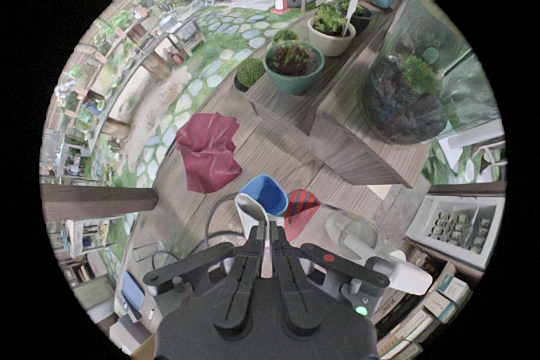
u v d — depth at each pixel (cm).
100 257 141.7
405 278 6.7
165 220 32.8
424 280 6.3
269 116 27.1
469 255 29.2
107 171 148.3
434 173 94.9
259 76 28.1
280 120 25.1
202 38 136.6
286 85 18.3
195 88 135.8
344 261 6.8
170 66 143.1
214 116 31.9
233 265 6.0
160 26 95.3
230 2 155.3
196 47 147.0
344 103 13.0
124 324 23.3
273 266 8.9
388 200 100.8
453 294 26.5
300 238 28.4
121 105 161.2
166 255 31.8
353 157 17.6
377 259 7.9
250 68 26.4
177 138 33.9
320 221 28.2
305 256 8.0
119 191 22.5
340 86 13.2
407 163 11.5
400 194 99.5
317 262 7.3
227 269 7.9
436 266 59.9
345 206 27.9
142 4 89.7
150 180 131.6
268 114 26.4
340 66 22.3
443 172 92.8
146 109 146.1
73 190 11.5
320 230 28.0
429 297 39.4
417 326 31.9
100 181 145.8
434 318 30.9
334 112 13.0
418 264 64.1
